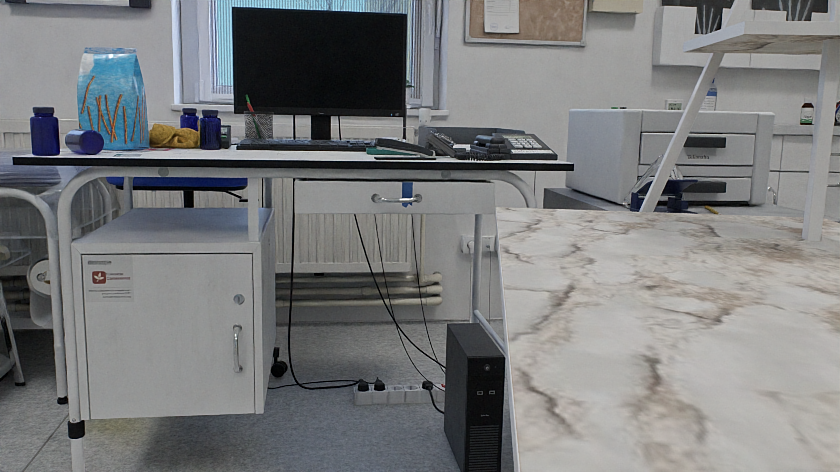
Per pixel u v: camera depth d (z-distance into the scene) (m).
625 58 3.172
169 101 2.937
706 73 1.331
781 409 0.460
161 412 1.671
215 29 3.063
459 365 1.915
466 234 3.202
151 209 2.114
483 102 3.116
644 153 1.668
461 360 1.889
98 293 1.607
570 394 0.476
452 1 3.029
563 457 0.389
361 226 3.001
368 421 2.216
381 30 2.147
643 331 0.619
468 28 3.039
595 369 0.524
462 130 2.336
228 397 1.687
